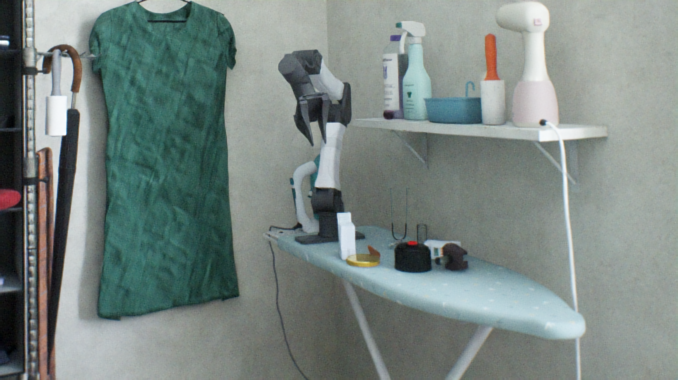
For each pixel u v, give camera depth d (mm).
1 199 1687
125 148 2186
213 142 2291
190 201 2227
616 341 1441
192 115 2258
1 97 1988
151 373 2248
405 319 2126
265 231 2433
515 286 1522
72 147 1845
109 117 2157
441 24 1964
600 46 1475
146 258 2181
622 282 1428
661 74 1347
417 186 2069
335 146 2047
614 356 1445
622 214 1427
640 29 1388
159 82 2228
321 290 2503
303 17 2543
